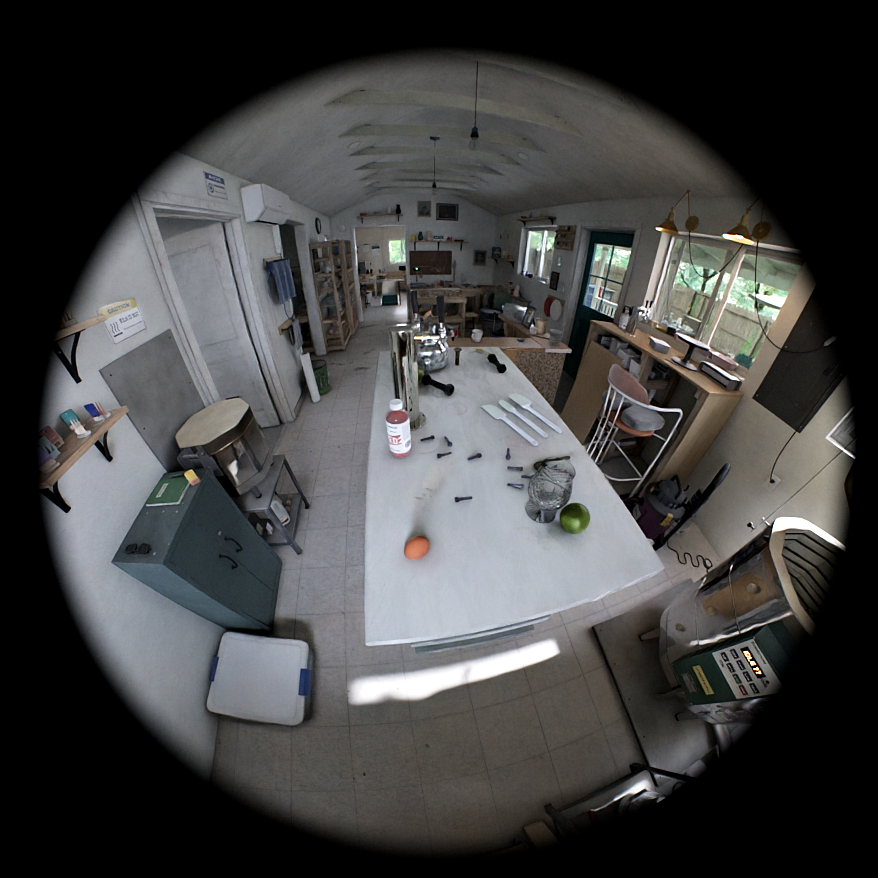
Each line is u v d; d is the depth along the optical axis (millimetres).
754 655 447
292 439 2483
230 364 2084
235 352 2022
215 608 885
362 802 645
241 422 1079
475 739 884
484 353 1363
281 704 837
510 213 4031
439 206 4279
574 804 583
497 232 4780
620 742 794
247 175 1261
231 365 2094
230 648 979
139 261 664
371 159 2161
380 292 8832
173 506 783
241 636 1035
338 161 1852
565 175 1924
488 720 951
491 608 456
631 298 2146
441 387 1012
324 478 2114
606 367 2081
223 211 1151
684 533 1706
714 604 734
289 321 2560
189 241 1296
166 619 744
